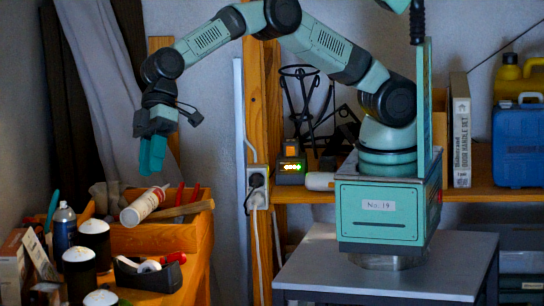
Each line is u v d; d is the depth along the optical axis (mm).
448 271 3683
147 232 3899
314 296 3645
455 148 4142
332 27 4549
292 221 4731
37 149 4376
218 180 4713
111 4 4502
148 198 3978
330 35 3567
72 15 4353
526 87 4298
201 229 3980
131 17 4541
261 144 4121
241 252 4690
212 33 3377
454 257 3766
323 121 4498
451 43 4531
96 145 4517
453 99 4105
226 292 4813
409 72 4567
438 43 4534
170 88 3280
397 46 4547
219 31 3388
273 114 4582
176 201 4101
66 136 4462
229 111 4649
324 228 3989
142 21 4562
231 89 4629
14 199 4120
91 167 4515
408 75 4570
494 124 4099
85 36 4362
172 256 3813
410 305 3588
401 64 4561
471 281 3620
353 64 3599
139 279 3679
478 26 4510
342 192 3632
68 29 4375
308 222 4728
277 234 4358
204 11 4568
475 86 4561
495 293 3932
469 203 4668
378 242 3648
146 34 4601
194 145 4687
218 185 4717
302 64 4449
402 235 3624
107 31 4405
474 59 4539
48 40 4404
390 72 3693
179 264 3818
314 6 4535
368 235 3646
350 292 3617
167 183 4444
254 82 4075
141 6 4556
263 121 4113
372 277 3665
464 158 4149
